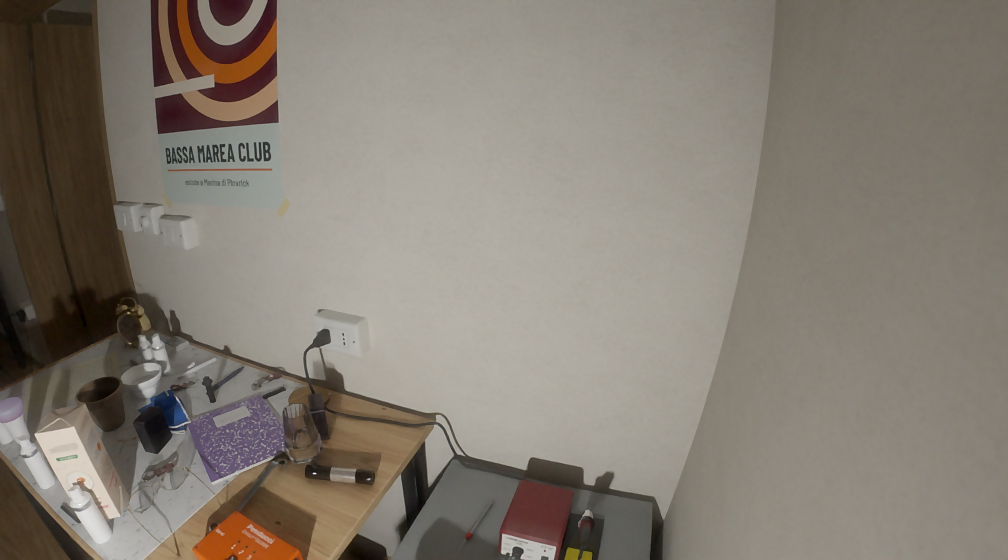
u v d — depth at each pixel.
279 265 0.976
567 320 0.796
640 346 0.769
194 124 0.925
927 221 0.205
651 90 0.620
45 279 1.817
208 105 0.891
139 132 1.006
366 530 1.259
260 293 1.031
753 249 0.603
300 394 0.975
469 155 0.747
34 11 1.294
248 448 0.788
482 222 0.783
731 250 0.663
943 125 0.188
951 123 0.180
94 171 1.976
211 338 1.176
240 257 1.014
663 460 0.835
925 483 0.171
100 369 0.980
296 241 0.935
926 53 0.198
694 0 0.551
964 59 0.164
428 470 1.053
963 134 0.171
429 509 0.819
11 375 1.958
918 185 0.215
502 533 0.695
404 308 0.900
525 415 0.899
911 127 0.221
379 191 0.826
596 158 0.684
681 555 0.656
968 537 0.130
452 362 0.909
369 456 0.821
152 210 1.028
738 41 0.552
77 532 0.522
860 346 0.272
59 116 1.706
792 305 0.424
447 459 1.017
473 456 0.986
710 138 0.617
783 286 0.459
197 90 0.888
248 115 0.863
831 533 0.250
